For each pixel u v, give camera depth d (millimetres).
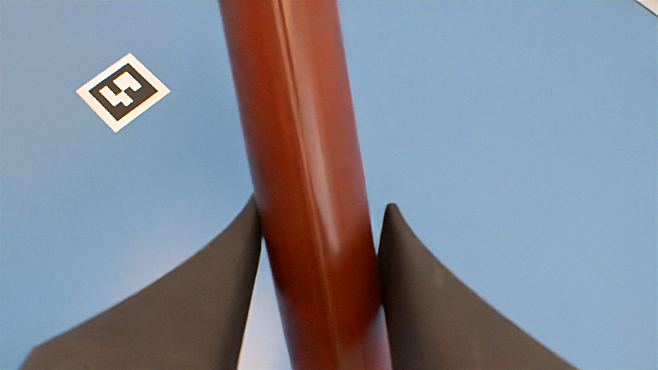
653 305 345
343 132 115
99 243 331
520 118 402
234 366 97
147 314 84
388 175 370
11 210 334
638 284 351
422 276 104
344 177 115
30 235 328
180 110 378
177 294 91
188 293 91
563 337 330
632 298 346
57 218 335
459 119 396
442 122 394
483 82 414
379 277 133
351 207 117
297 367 125
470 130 393
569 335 331
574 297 343
